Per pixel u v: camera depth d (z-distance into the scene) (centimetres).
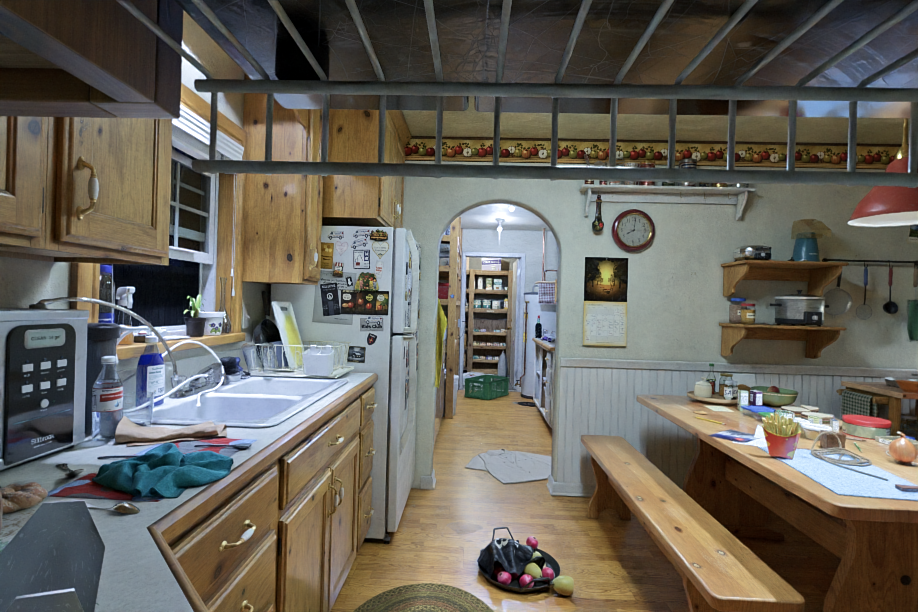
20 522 77.0
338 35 20.7
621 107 27.7
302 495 149.2
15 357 98.3
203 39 194.0
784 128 297.8
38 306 113.1
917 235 319.6
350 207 250.1
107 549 69.6
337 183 250.4
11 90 20.9
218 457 107.2
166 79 21.3
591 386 327.4
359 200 250.0
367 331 253.8
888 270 320.5
